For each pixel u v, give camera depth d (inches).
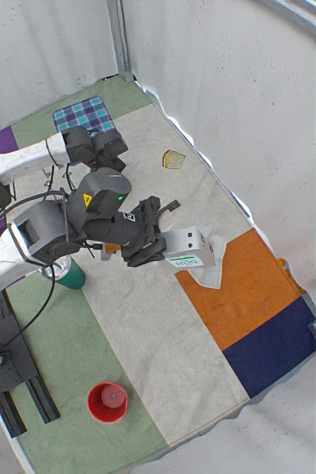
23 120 42.78
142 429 26.86
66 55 37.53
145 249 19.34
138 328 30.83
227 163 32.86
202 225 34.81
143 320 31.13
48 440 26.40
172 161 37.77
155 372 29.07
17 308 31.91
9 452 48.41
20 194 37.52
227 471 16.82
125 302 31.90
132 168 38.17
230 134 29.20
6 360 27.51
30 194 37.43
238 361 29.10
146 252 19.19
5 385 26.66
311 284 29.35
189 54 27.30
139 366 29.35
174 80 34.04
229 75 24.07
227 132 29.61
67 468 25.22
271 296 31.48
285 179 24.77
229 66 23.21
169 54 30.55
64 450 26.00
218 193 36.39
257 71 20.06
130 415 27.45
